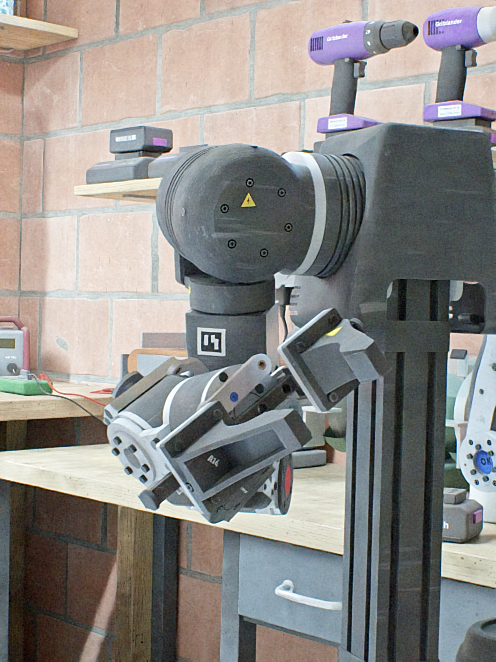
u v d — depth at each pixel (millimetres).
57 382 2957
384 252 933
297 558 1722
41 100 3057
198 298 940
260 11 2478
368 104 2268
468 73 2105
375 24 1965
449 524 1555
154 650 2642
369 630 997
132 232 2784
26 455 2333
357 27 1986
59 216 3001
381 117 2246
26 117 3107
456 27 1848
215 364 946
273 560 1758
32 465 2194
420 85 2180
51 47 3026
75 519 2947
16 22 2810
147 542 2686
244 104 2516
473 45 1857
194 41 2628
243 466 639
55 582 3008
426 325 983
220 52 2567
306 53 2384
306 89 2384
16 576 3062
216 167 887
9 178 3094
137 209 2774
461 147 958
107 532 2853
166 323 2697
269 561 1764
